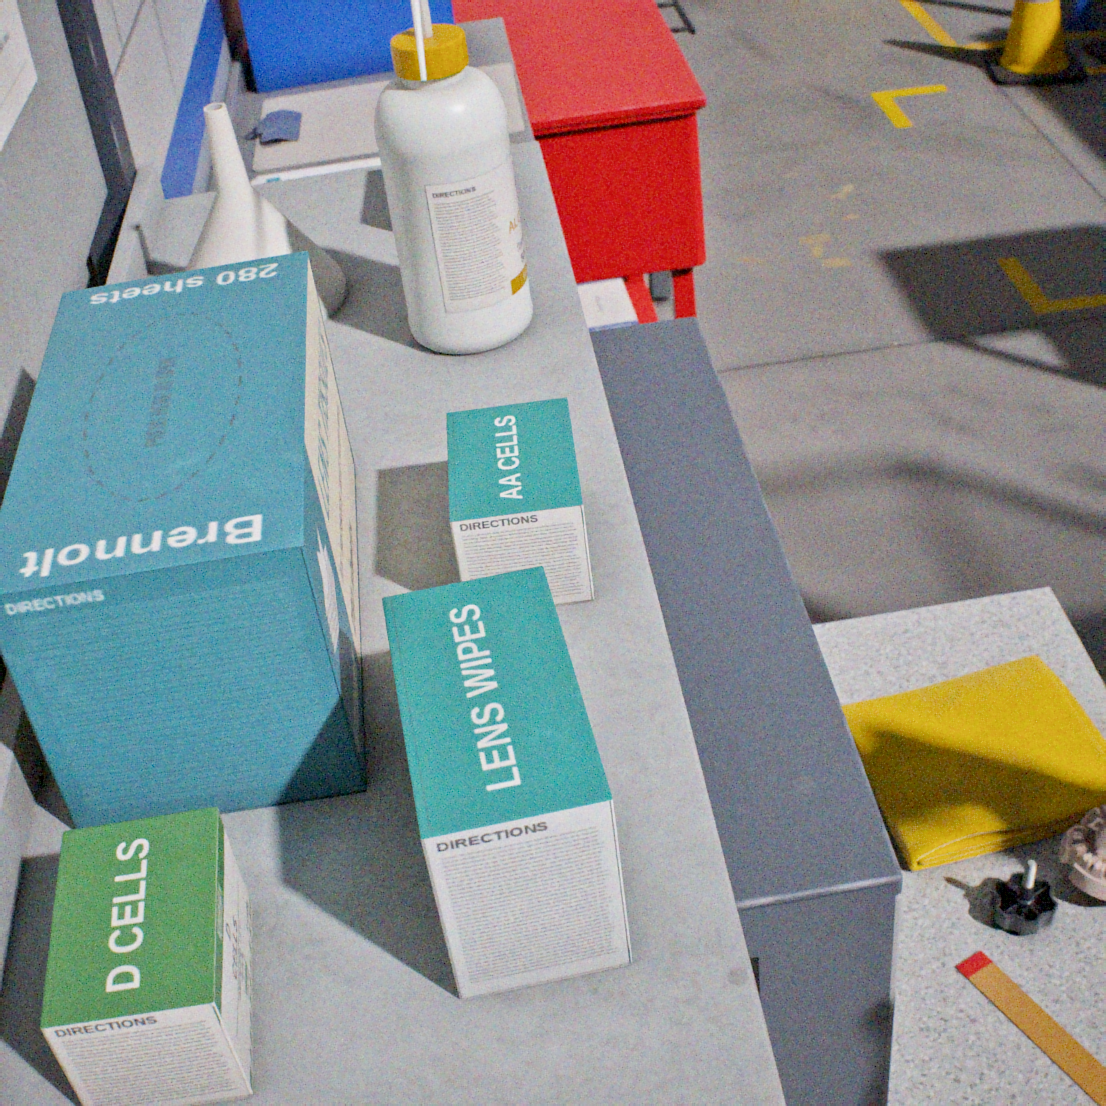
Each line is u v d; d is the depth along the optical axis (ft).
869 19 16.954
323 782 2.044
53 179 3.031
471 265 2.803
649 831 1.951
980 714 4.228
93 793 2.013
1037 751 4.084
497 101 2.703
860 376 11.199
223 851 1.808
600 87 8.104
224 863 1.799
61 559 1.848
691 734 2.080
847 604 9.261
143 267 3.337
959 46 16.059
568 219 8.232
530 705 1.749
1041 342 11.297
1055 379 10.894
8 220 2.690
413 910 1.893
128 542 1.859
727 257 12.843
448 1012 1.768
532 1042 1.722
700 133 14.909
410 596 1.928
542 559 2.265
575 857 1.667
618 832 1.956
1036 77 15.052
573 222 8.245
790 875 2.389
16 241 2.724
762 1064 1.664
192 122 5.386
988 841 3.892
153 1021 1.605
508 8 9.304
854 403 10.933
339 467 2.388
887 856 2.394
